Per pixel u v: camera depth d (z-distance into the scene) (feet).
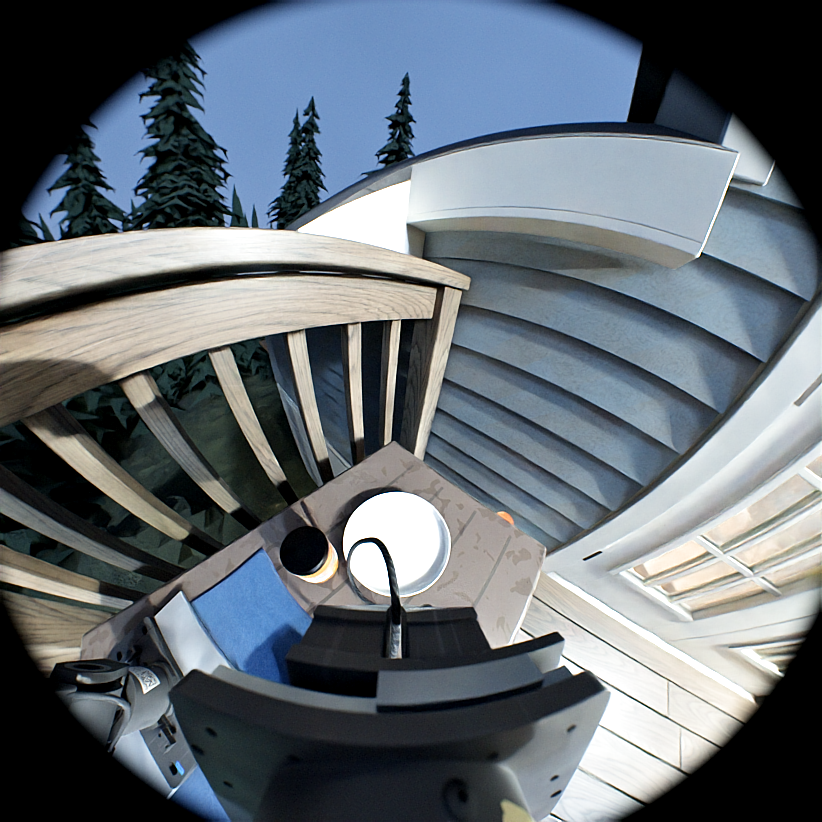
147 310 0.334
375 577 0.789
